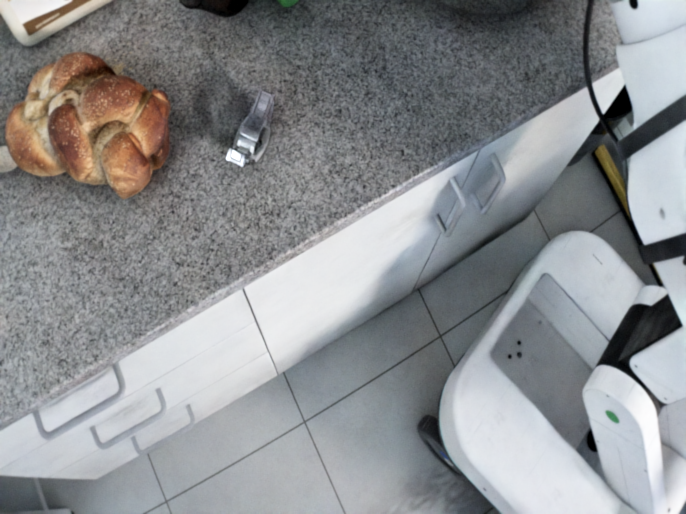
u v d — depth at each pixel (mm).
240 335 940
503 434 1122
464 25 753
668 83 354
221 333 876
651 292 921
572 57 745
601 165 1673
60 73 654
